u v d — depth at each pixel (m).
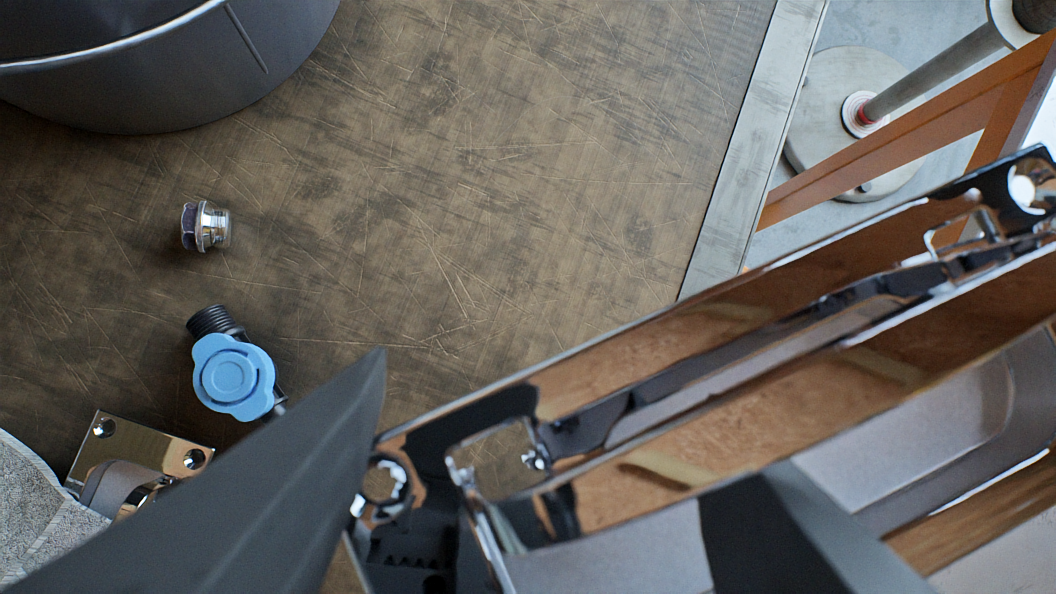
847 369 0.080
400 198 0.357
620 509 0.075
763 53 0.389
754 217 0.377
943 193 0.119
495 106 0.369
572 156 0.370
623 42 0.381
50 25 0.223
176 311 0.338
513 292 0.358
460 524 0.101
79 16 0.223
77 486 0.311
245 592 0.061
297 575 0.075
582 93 0.375
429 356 0.350
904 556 0.108
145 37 0.226
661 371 0.108
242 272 0.344
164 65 0.275
